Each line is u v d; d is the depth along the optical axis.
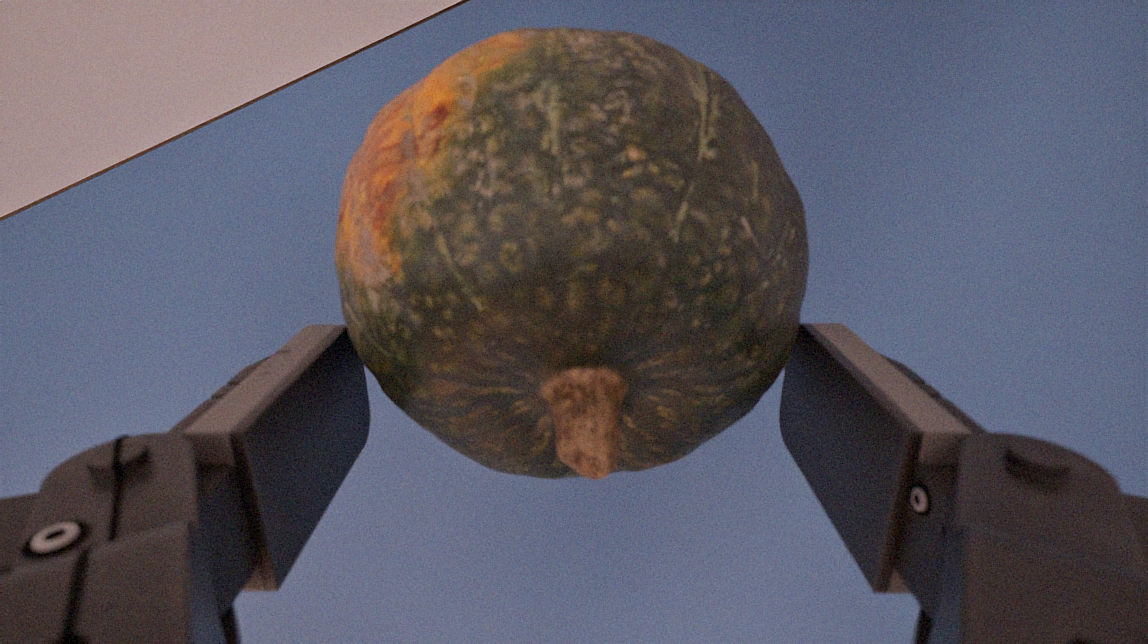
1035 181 0.302
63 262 0.322
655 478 0.299
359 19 0.302
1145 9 0.306
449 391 0.081
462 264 0.069
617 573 0.297
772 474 0.297
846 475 0.080
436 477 0.304
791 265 0.079
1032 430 0.293
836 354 0.085
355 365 0.100
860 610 0.290
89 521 0.051
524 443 0.091
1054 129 0.303
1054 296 0.297
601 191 0.066
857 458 0.077
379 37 0.321
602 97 0.068
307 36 0.298
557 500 0.301
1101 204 0.300
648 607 0.295
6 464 0.315
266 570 0.073
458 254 0.069
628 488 0.300
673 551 0.296
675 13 0.317
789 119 0.310
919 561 0.066
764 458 0.298
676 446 0.092
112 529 0.050
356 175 0.079
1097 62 0.305
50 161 0.302
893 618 0.289
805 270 0.084
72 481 0.057
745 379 0.083
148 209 0.322
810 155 0.308
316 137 0.321
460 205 0.068
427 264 0.070
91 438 0.314
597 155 0.066
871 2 0.313
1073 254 0.298
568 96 0.067
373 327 0.079
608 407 0.077
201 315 0.316
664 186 0.067
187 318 0.317
